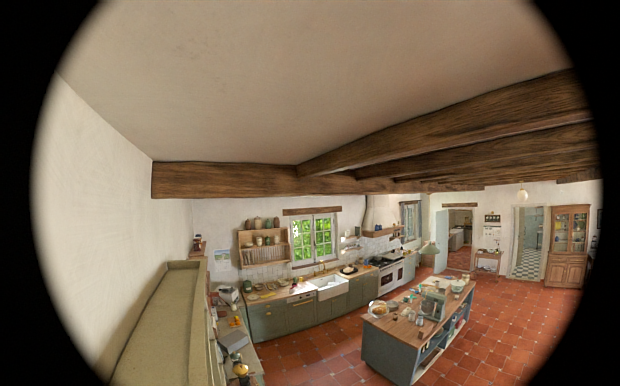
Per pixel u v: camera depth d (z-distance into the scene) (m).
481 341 1.861
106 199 0.397
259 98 0.445
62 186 0.192
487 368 1.300
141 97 0.322
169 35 0.189
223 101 0.434
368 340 2.107
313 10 0.199
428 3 0.163
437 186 2.462
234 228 3.259
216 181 1.076
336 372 2.023
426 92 0.409
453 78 0.329
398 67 0.326
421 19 0.195
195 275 1.010
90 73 0.174
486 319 2.330
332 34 0.249
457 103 0.428
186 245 2.026
